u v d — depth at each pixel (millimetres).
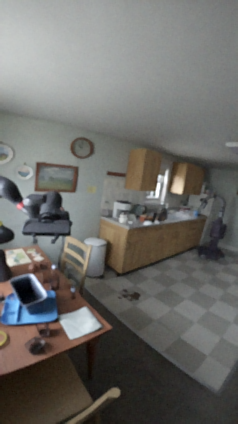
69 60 656
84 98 1117
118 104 1197
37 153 1720
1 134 1423
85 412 276
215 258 3167
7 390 492
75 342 618
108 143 2248
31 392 512
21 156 1623
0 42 474
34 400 478
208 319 1601
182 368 1021
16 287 794
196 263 3046
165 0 297
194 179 3388
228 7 279
